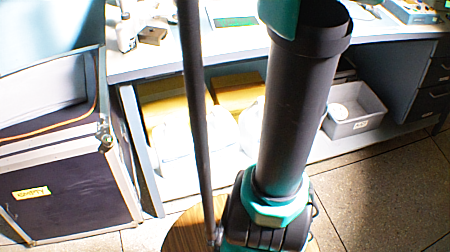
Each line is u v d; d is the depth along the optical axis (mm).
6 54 1324
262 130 363
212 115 1438
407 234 1484
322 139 1734
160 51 928
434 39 1241
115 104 1408
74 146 989
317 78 271
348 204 1620
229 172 1578
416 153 1857
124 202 1276
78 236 1356
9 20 1209
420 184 1697
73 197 1155
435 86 1550
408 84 1581
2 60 1335
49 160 982
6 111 1080
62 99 1122
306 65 260
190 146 1424
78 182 1105
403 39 1181
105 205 1252
